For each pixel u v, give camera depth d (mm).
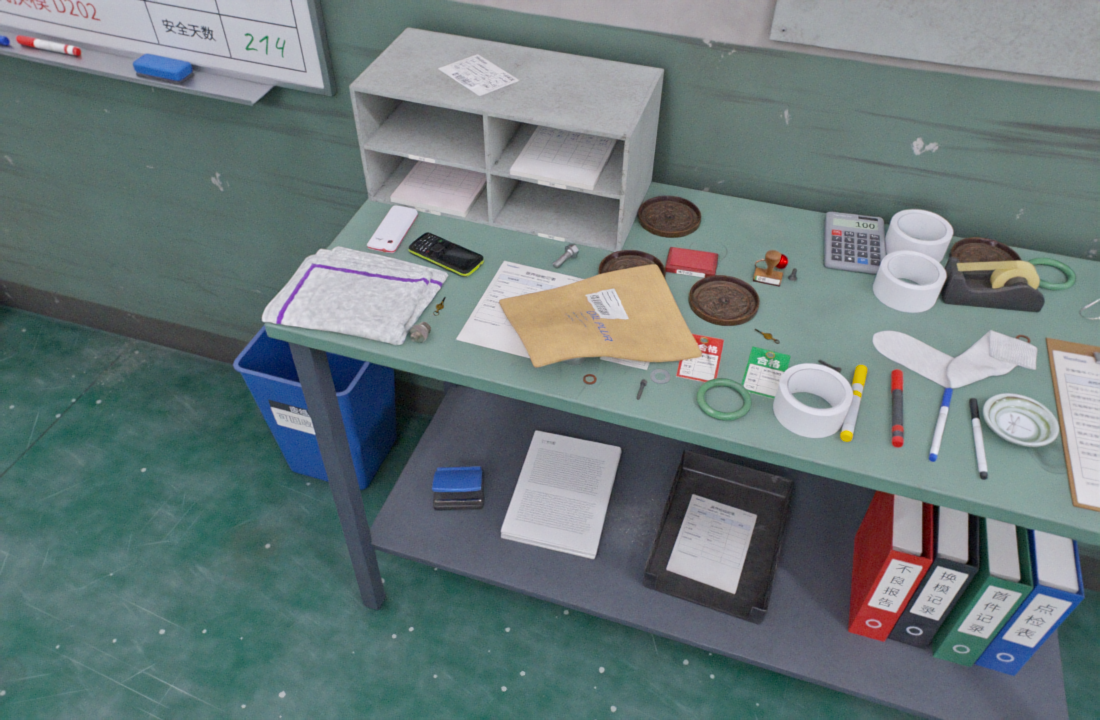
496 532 1916
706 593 1810
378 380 2141
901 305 1410
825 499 1985
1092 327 1392
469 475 1950
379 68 1508
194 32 1792
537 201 1616
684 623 1767
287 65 1773
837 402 1251
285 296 1411
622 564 1861
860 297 1441
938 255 1486
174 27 1800
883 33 1370
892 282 1397
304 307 1392
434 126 1588
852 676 1693
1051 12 1284
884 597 1643
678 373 1315
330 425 1568
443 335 1372
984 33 1327
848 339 1371
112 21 1842
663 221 1583
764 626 1764
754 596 1807
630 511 1957
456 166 1508
